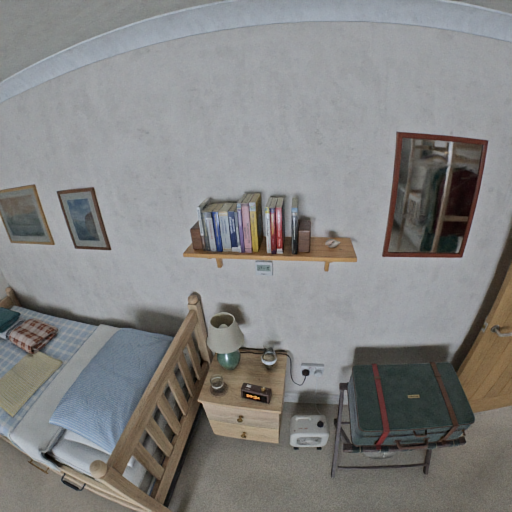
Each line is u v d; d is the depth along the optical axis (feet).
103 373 3.435
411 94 2.765
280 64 2.910
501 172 2.885
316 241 3.724
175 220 4.150
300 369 5.241
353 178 3.391
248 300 4.611
